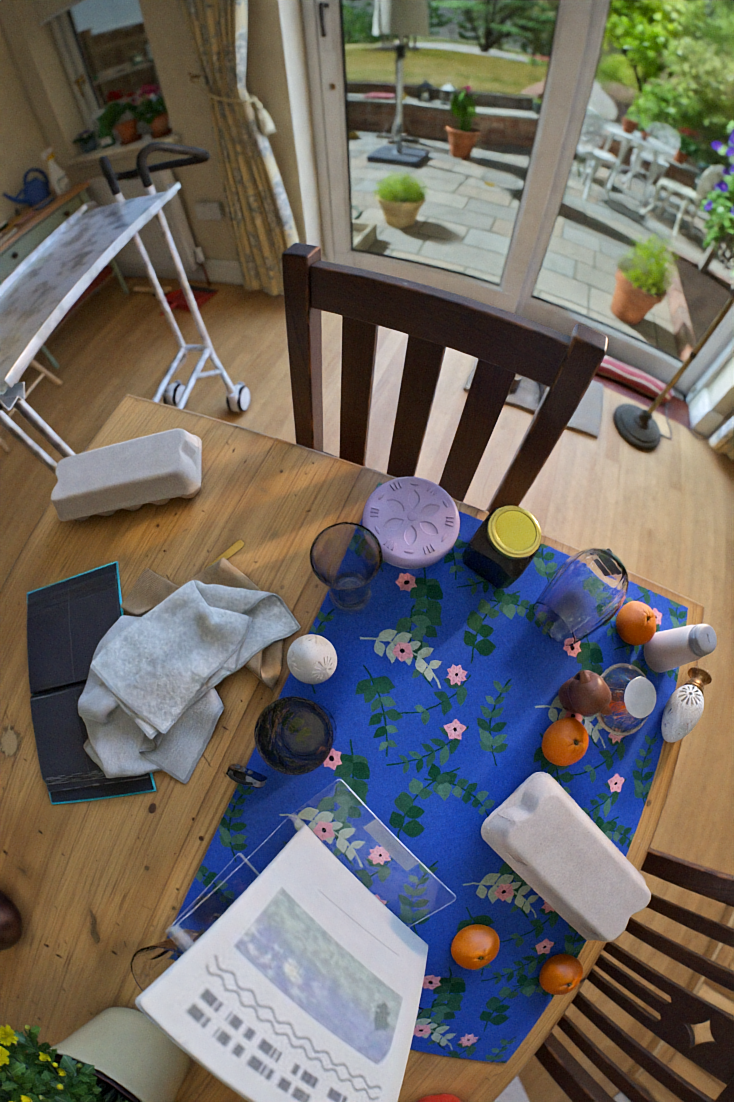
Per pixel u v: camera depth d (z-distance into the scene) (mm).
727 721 1067
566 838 342
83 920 373
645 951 786
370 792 444
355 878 398
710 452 1481
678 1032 175
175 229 1626
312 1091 129
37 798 440
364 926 333
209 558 564
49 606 540
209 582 546
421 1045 297
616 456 1478
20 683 503
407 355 529
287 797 445
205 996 169
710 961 224
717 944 696
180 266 1067
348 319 521
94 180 1406
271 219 1409
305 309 520
